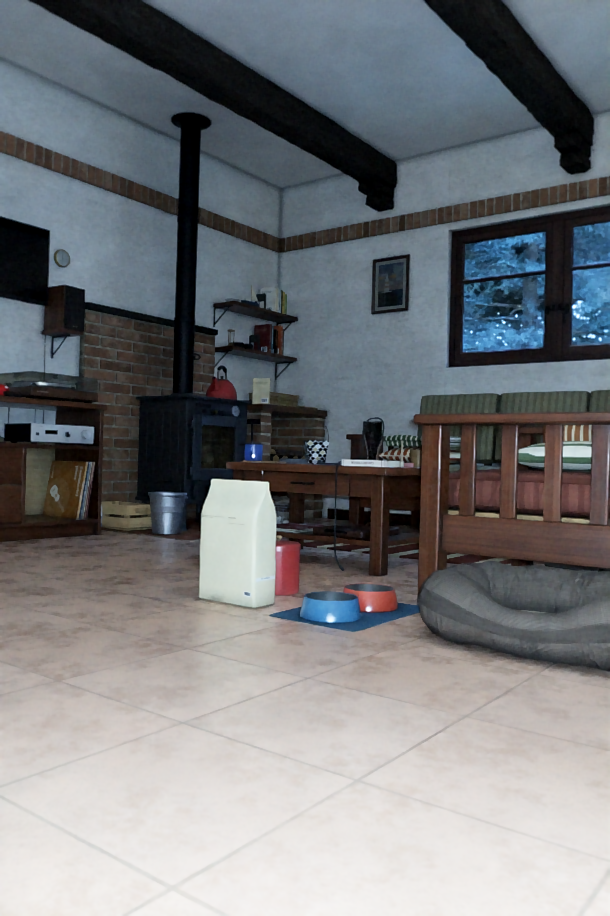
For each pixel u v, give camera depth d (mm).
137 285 4941
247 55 4052
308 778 1075
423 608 1953
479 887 805
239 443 4806
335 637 1936
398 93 4434
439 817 965
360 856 864
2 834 887
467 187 5115
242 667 1636
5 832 892
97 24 3429
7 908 741
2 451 3692
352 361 5655
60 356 4486
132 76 4308
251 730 1259
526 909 765
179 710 1347
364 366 5591
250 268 5823
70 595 2395
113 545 3721
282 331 5871
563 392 4487
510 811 986
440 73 4185
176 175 5190
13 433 3946
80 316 4353
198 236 5372
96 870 817
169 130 5032
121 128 4803
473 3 3226
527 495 2322
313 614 2101
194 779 1060
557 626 1700
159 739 1206
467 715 1362
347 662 1700
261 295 5783
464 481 2369
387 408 5466
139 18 3542
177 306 4828
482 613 1811
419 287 5325
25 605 2218
